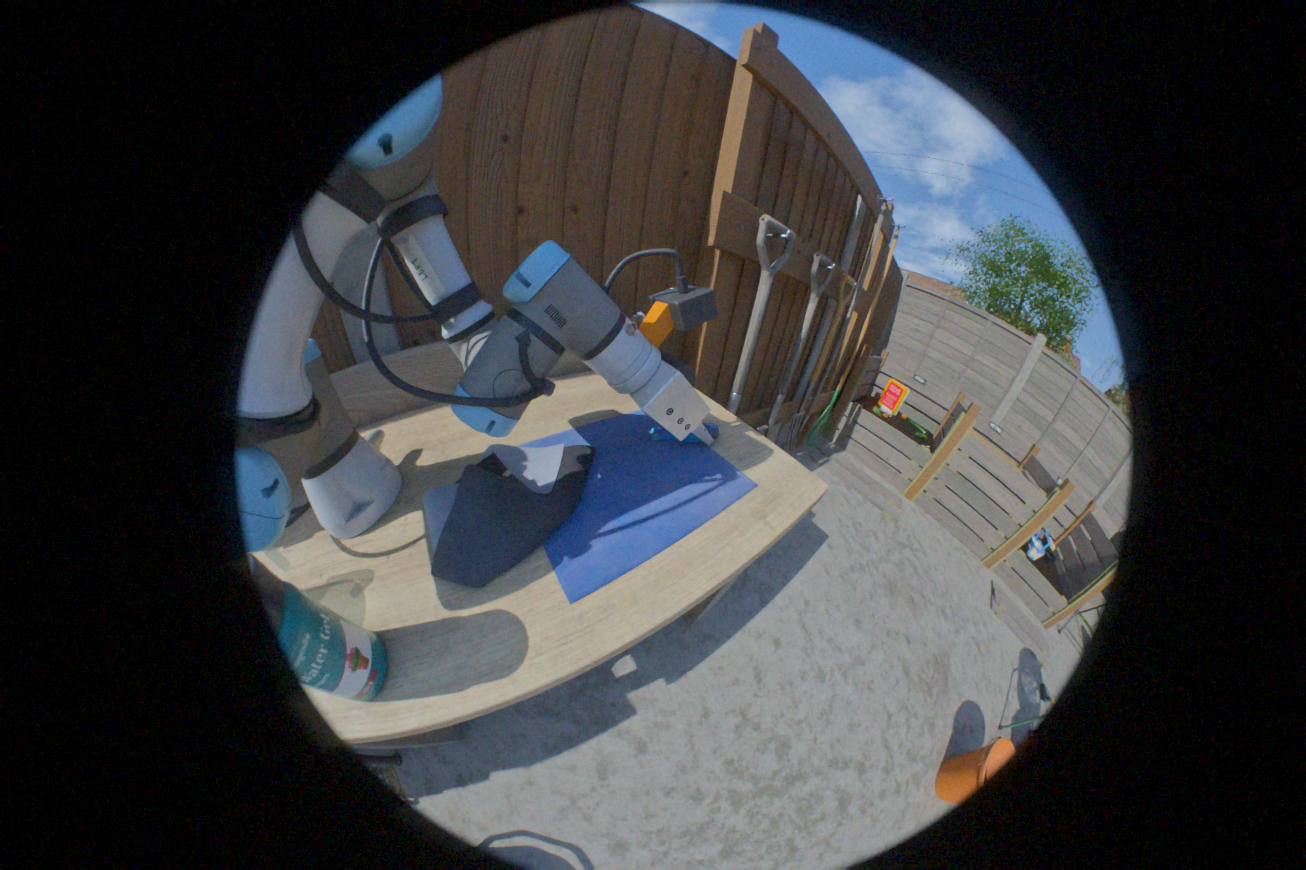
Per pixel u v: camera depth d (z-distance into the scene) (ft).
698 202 1.626
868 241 3.380
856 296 2.968
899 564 3.544
